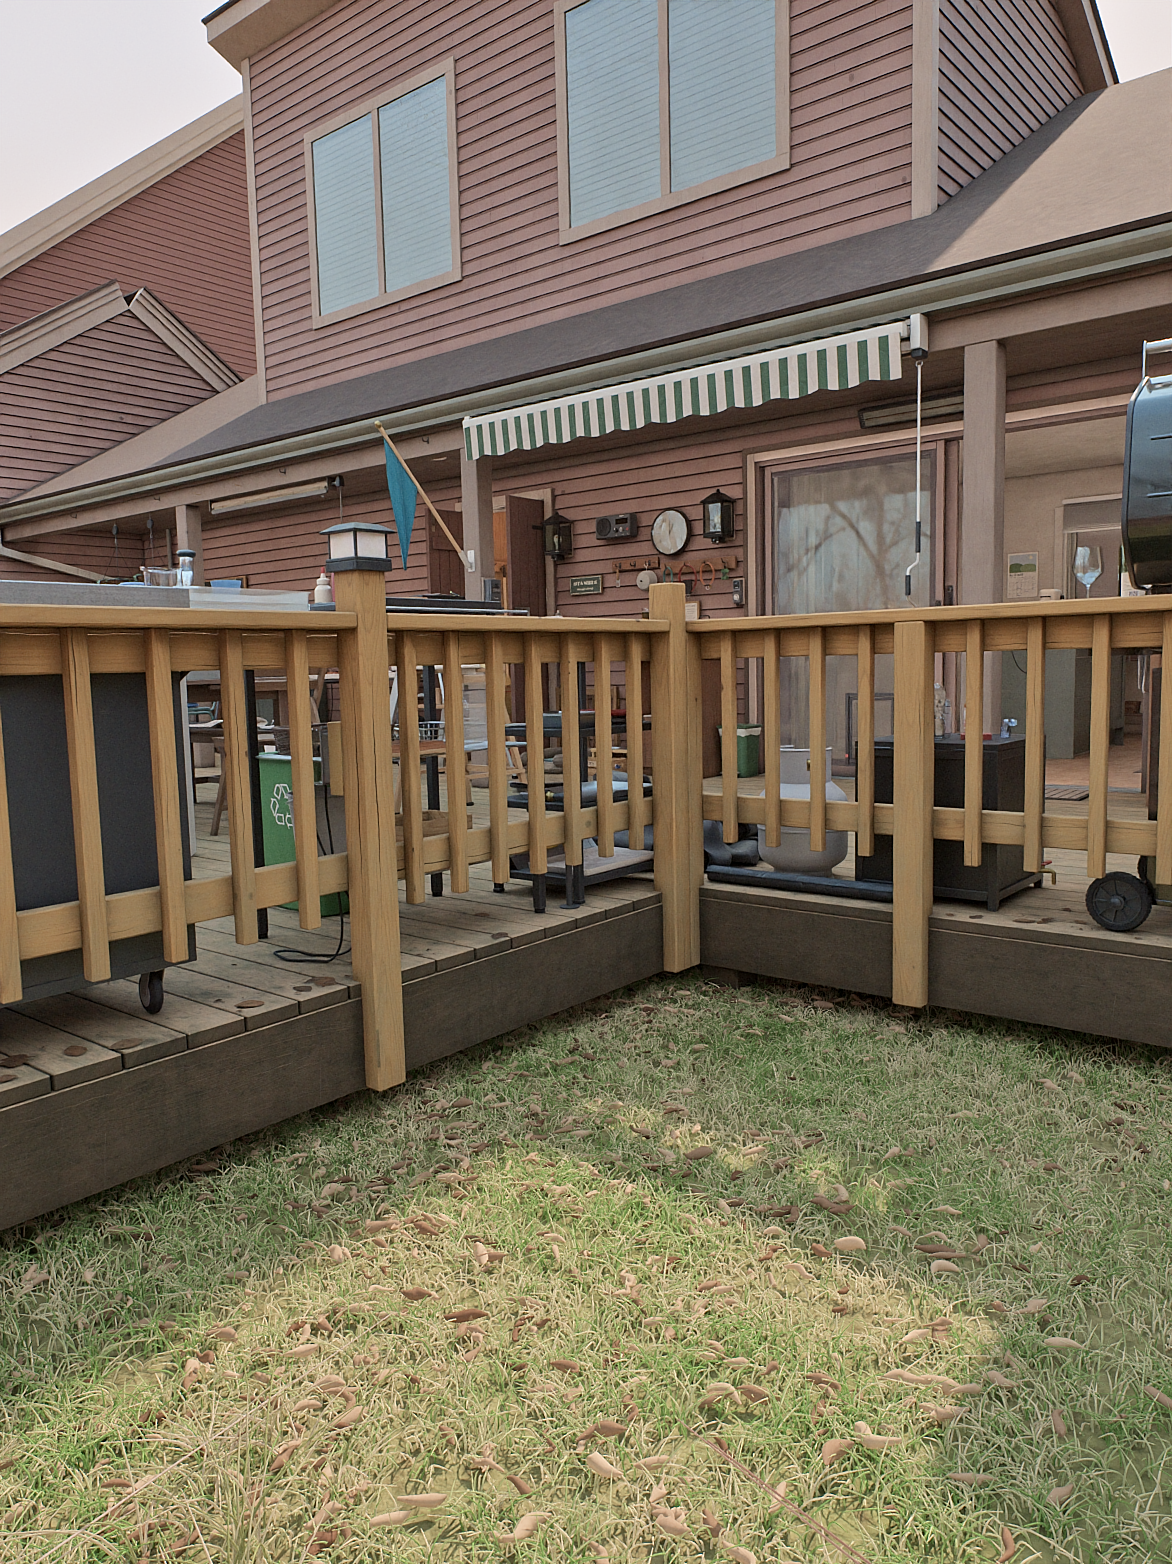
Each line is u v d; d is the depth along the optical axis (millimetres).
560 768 7868
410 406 7094
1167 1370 1747
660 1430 1658
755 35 6691
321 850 3134
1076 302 4621
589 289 7646
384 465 7449
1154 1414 1646
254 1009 2551
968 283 4753
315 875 2624
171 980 2811
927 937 3298
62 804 2265
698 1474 1575
